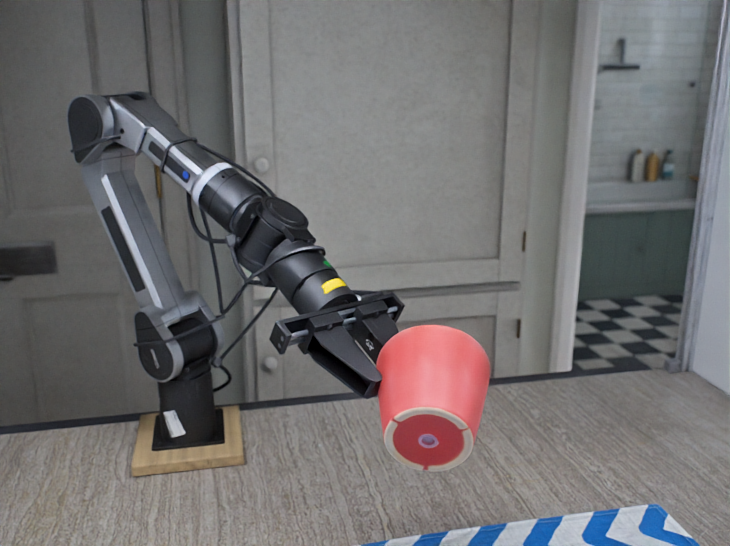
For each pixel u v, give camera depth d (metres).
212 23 1.732
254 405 1.048
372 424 0.987
